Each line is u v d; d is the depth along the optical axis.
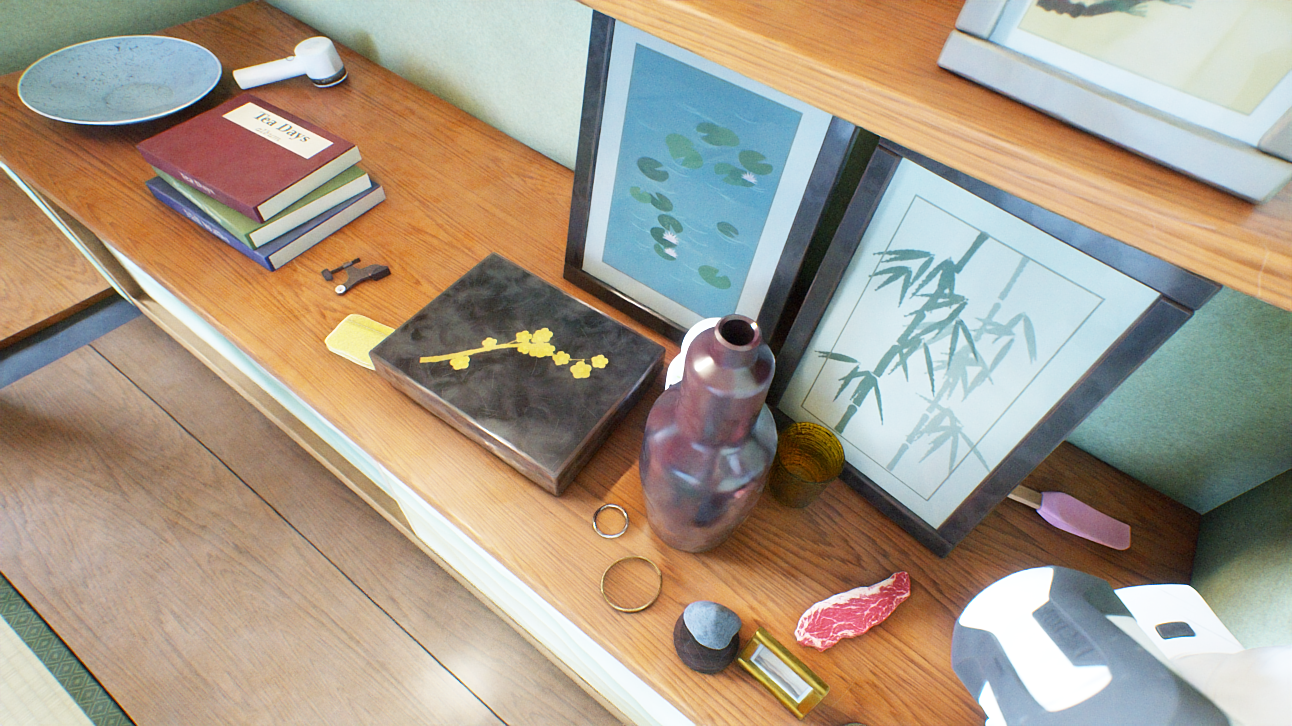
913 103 0.361
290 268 0.890
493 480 0.725
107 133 1.028
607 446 0.763
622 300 0.874
